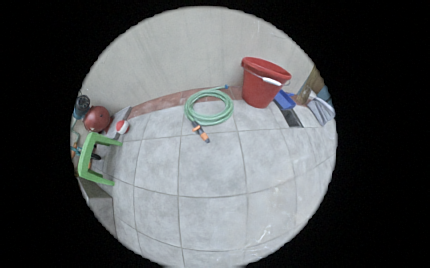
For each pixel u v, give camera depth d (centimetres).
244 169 31.2
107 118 48.9
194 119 44.2
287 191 22.1
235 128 40.1
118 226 18.2
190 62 40.1
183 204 27.6
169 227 22.4
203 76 50.6
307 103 42.6
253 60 32.2
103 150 49.0
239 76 48.9
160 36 20.7
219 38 25.4
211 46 30.4
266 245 11.4
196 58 37.8
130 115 61.4
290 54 19.9
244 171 30.9
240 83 54.5
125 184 32.8
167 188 31.2
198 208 26.4
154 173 34.8
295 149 29.4
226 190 28.5
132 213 24.7
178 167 35.3
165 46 27.4
